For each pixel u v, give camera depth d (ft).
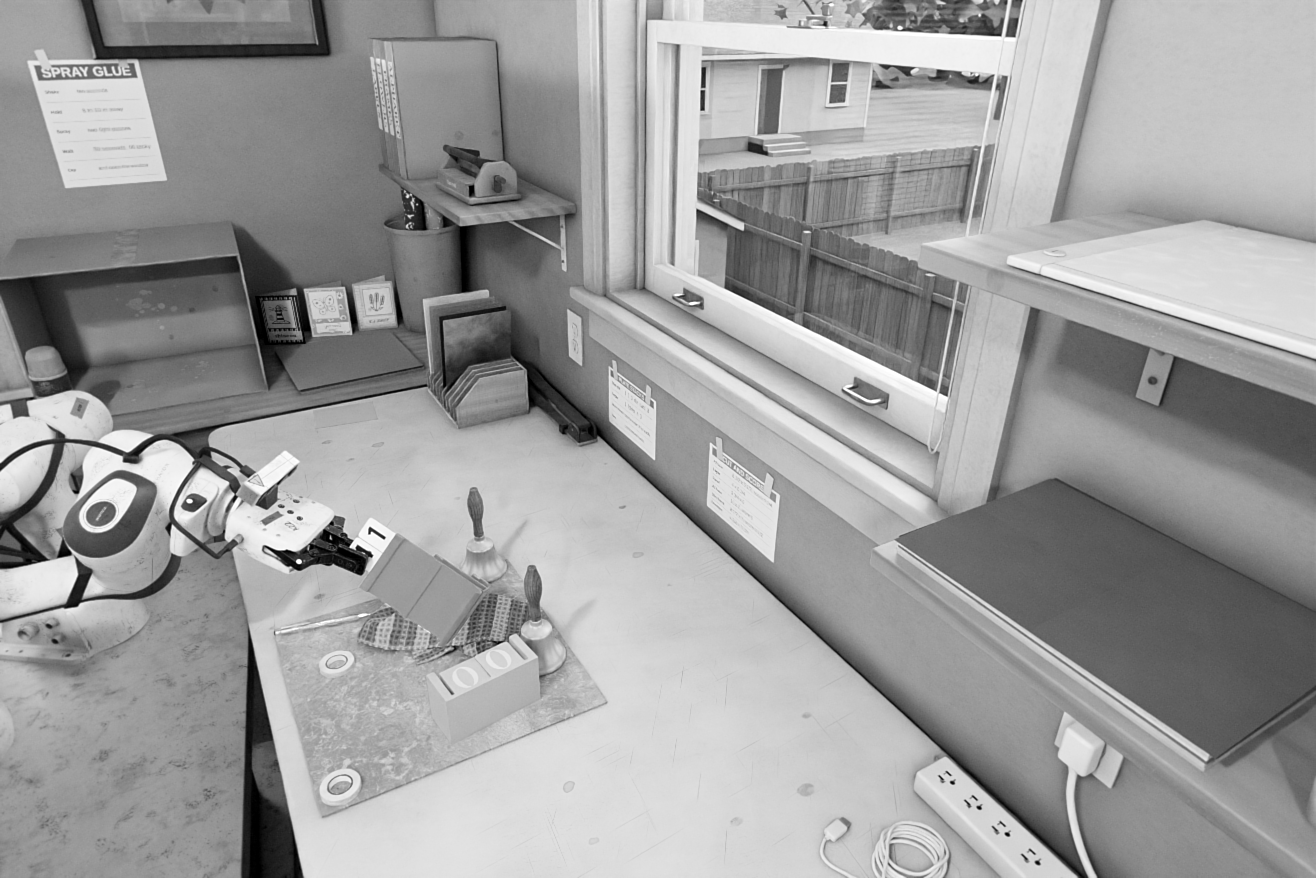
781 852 3.150
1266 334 1.490
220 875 3.308
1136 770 2.847
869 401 3.831
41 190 6.551
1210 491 2.428
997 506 2.620
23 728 3.954
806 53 3.829
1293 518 2.252
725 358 4.590
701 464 5.005
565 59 5.402
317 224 7.647
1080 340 2.682
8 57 6.141
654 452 5.510
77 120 6.484
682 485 5.275
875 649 3.941
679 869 3.083
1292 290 1.708
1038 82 2.567
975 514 2.577
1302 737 1.889
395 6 7.250
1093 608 2.184
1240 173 2.183
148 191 6.902
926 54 3.257
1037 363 2.838
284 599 4.426
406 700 3.789
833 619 4.181
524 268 6.861
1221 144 2.207
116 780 3.700
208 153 7.003
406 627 4.109
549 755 3.539
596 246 5.518
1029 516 2.571
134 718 4.016
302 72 7.104
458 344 6.159
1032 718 3.197
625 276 5.590
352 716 3.702
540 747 3.576
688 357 4.682
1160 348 1.634
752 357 4.607
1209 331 1.563
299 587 4.517
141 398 6.543
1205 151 2.244
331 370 6.985
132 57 6.444
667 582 4.593
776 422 4.003
